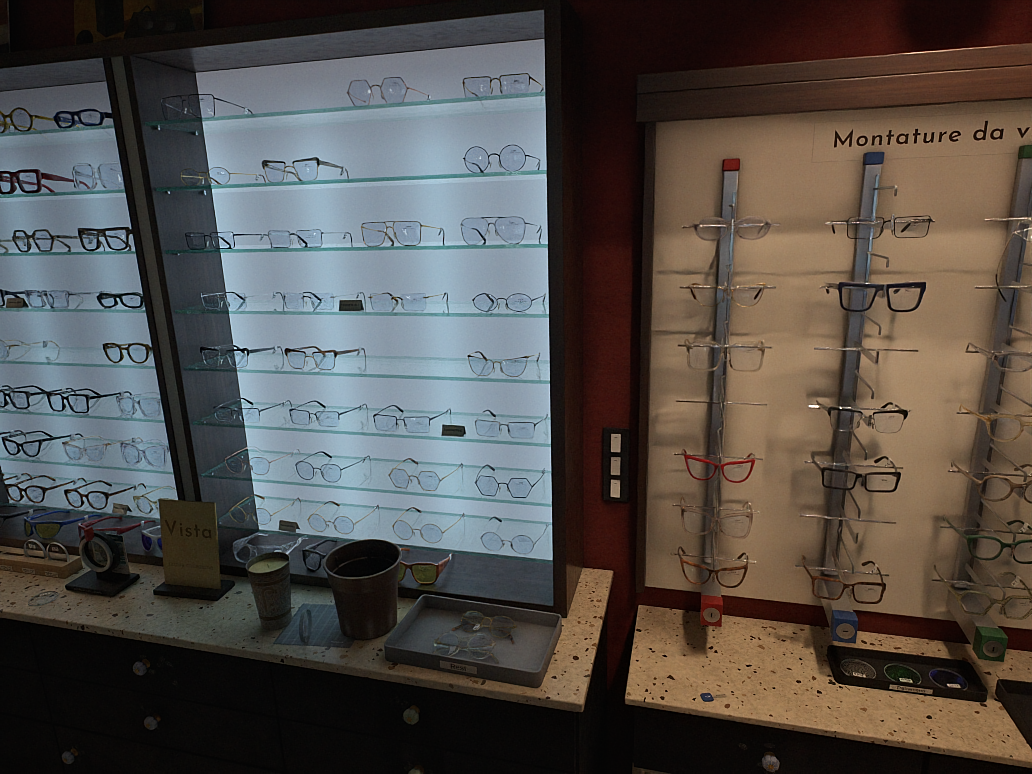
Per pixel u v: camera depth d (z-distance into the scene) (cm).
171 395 155.2
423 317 154.0
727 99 108.4
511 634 137.7
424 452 163.1
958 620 135.1
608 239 142.3
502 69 135.7
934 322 128.8
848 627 129.7
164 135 145.0
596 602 148.7
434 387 157.9
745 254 134.4
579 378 146.5
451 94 139.5
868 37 121.3
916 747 118.4
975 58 98.7
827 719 124.3
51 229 174.7
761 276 134.7
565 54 117.8
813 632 149.7
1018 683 128.4
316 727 139.1
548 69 115.6
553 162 119.4
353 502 172.3
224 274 164.7
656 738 133.7
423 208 147.4
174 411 156.2
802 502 144.2
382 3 141.8
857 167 125.5
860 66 102.6
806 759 126.4
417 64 139.8
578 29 129.1
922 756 120.3
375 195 149.5
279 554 145.4
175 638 140.3
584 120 137.4
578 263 139.5
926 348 130.3
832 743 124.1
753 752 128.9
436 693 128.6
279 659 134.0
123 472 189.9
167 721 150.5
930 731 120.8
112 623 146.2
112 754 158.4
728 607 156.8
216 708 145.3
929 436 134.3
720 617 136.3
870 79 102.7
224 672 141.9
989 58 98.3
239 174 156.8
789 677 135.7
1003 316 124.0
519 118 137.3
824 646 144.8
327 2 144.8
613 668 169.1
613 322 146.6
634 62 132.3
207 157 157.8
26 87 164.2
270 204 156.7
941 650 142.4
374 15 120.9
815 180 127.8
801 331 135.4
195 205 154.8
